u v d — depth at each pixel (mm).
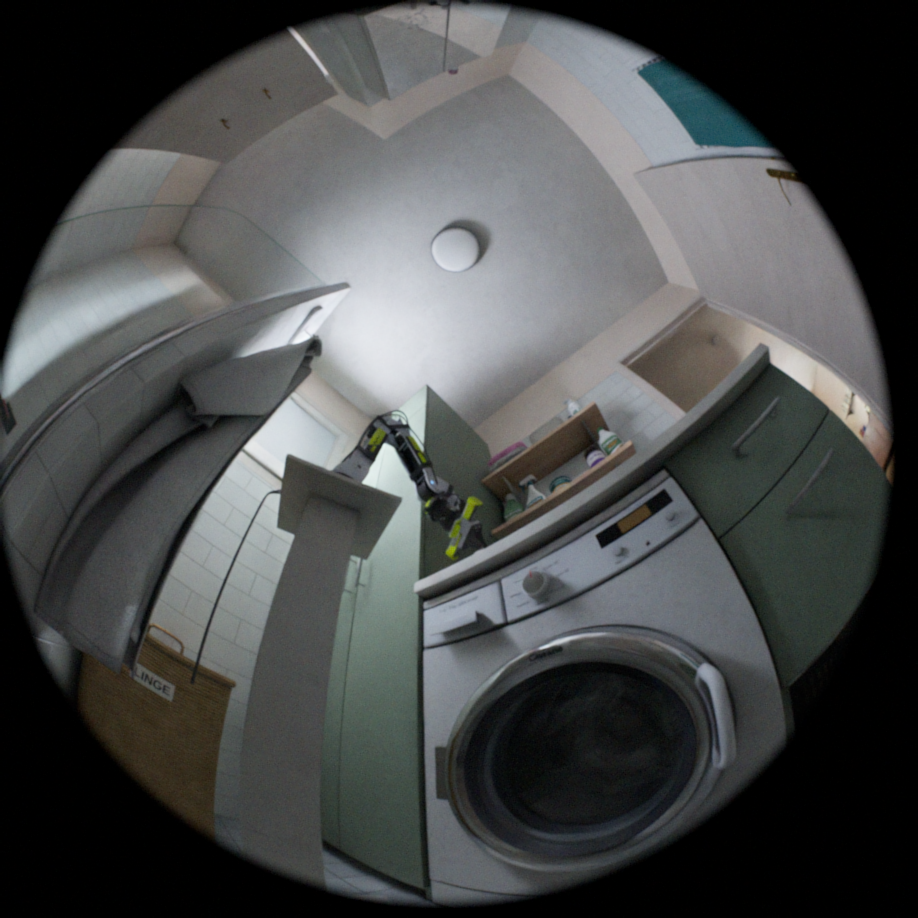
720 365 1871
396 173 1159
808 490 148
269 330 642
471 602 540
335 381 2002
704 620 222
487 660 427
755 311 730
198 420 359
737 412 333
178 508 298
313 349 884
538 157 1064
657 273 1475
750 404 312
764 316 676
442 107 831
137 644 170
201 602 617
